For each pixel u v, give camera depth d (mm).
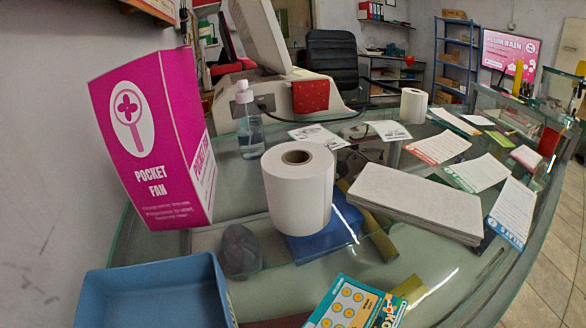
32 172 97
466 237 178
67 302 97
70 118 170
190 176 208
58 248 115
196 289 172
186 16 845
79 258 146
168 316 142
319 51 1511
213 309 156
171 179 204
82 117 200
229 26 2323
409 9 2714
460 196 226
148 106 159
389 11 2717
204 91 826
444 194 235
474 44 1836
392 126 440
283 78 491
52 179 129
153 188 205
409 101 456
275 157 218
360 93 2931
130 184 195
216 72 941
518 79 470
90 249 175
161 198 214
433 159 337
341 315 149
